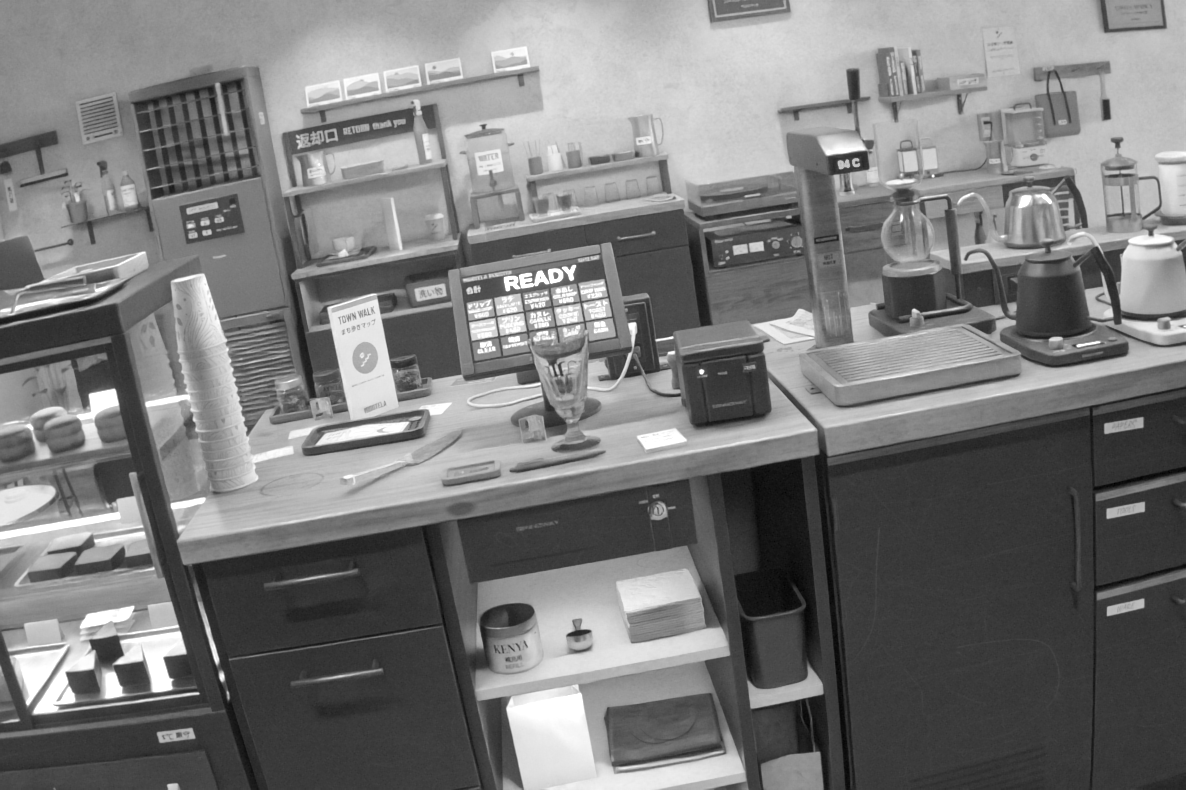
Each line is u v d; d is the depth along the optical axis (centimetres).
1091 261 223.8
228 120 471.6
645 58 498.9
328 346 477.2
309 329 477.9
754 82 504.9
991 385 175.8
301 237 505.4
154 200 466.8
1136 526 181.3
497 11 489.0
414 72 491.5
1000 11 504.8
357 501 170.9
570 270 192.0
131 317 163.6
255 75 475.6
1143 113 521.2
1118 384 172.2
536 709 189.4
